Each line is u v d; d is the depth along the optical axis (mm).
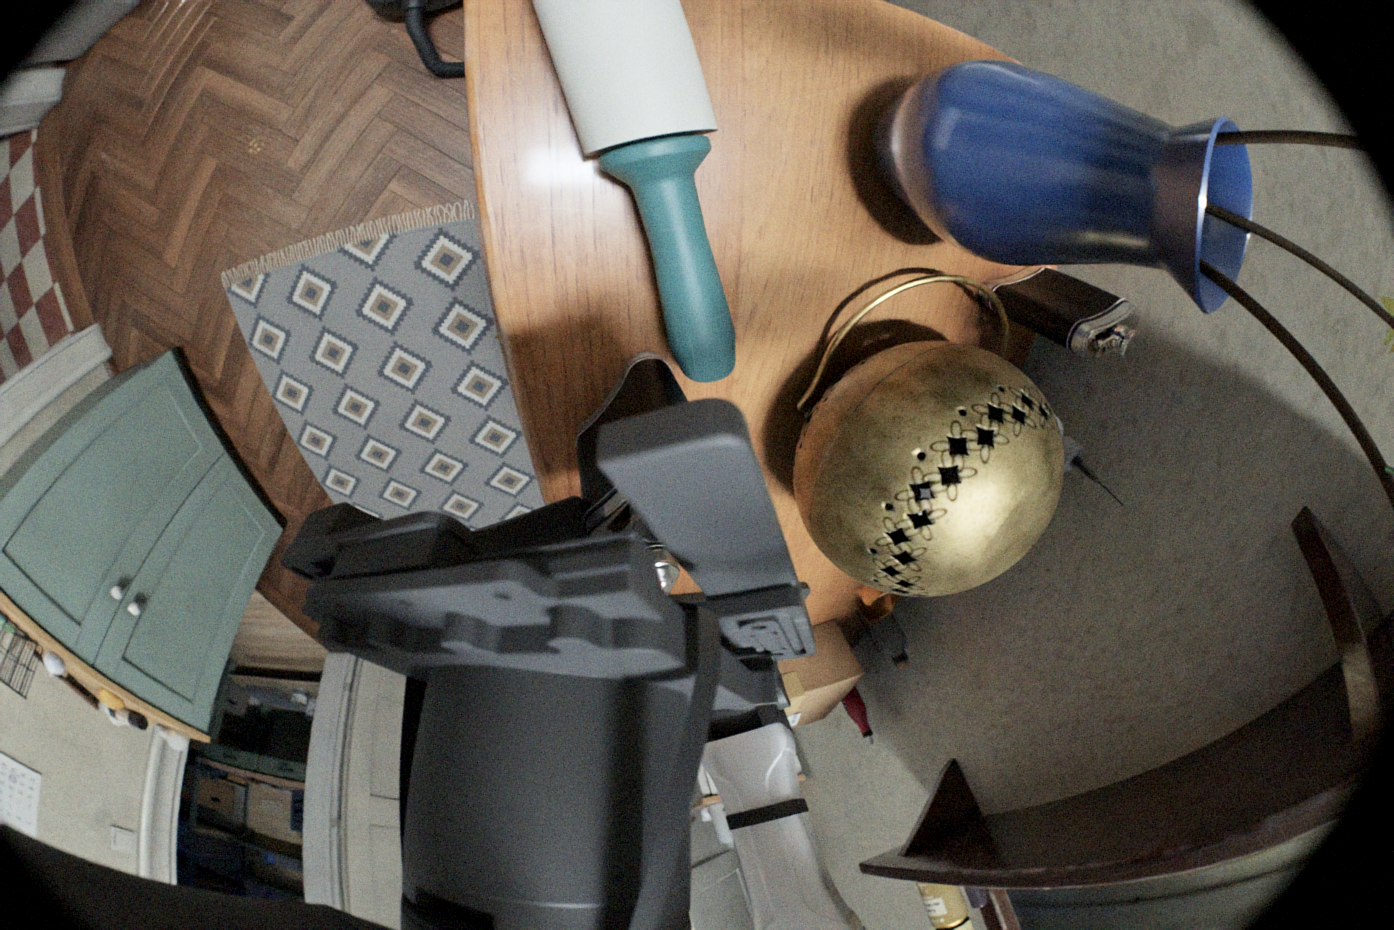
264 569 1328
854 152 157
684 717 76
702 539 74
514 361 206
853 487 177
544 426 235
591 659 58
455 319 914
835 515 189
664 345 216
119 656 365
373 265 773
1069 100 56
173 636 555
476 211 762
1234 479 114
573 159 146
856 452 176
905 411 163
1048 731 250
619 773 56
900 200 156
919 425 158
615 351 213
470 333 946
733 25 108
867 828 553
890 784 508
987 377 155
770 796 215
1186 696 123
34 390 312
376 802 1302
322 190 621
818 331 225
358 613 66
